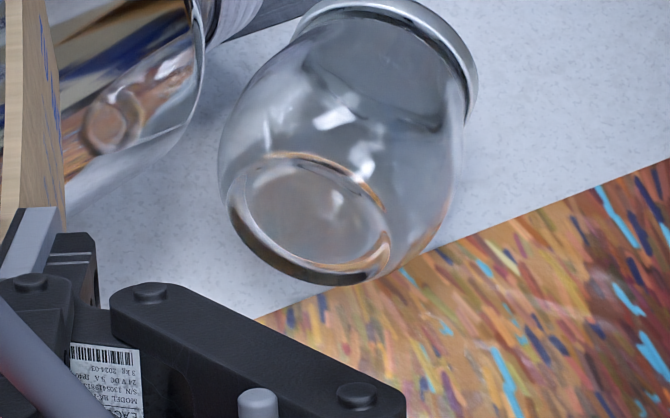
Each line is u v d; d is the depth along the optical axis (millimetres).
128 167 513
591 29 623
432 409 529
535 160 588
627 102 605
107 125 488
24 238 288
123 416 258
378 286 553
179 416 259
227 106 593
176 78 507
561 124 598
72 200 496
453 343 543
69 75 472
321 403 221
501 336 546
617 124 599
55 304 257
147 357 254
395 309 549
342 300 550
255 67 603
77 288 277
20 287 262
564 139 594
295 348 238
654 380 540
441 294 553
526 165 587
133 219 564
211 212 567
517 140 592
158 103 505
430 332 545
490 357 541
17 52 333
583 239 569
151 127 508
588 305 554
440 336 544
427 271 558
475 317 549
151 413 257
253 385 229
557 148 592
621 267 564
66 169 481
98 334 259
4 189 309
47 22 409
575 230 571
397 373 536
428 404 530
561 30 622
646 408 534
